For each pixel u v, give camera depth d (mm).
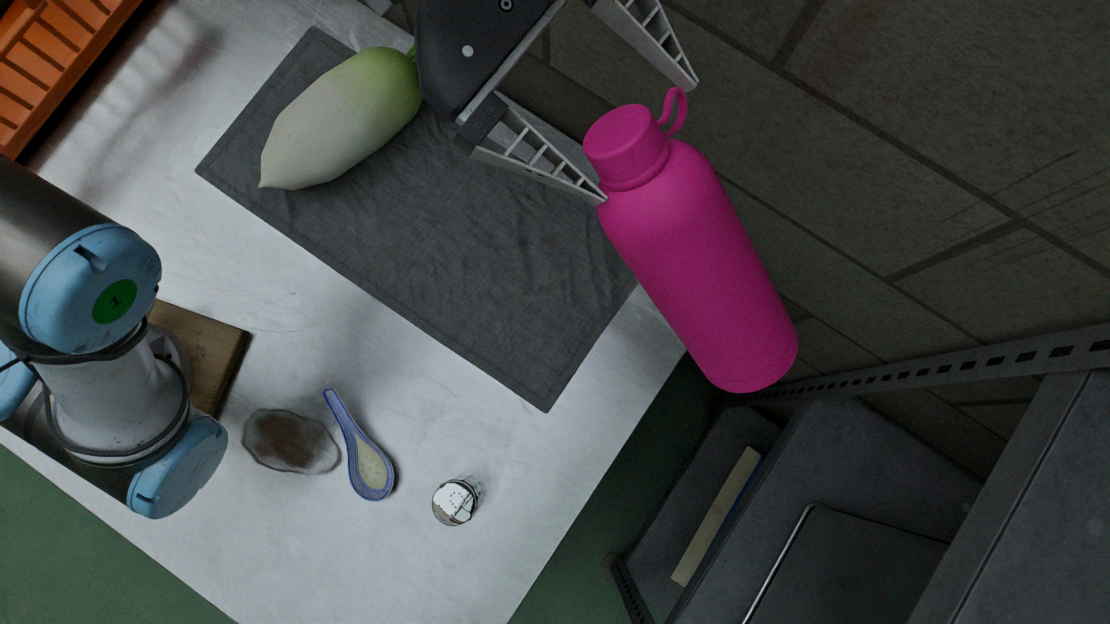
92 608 1566
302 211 790
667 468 1623
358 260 780
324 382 759
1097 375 488
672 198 370
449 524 657
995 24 359
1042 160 420
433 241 785
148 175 797
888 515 989
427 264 780
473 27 354
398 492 740
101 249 362
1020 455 501
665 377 761
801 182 611
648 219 374
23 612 1563
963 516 989
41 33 809
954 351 720
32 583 1574
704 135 642
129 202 791
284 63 819
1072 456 479
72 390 446
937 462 1001
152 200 792
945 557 507
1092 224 442
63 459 547
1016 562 467
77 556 1584
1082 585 465
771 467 1002
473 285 776
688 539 1495
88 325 376
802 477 997
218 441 588
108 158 800
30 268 351
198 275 778
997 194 471
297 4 833
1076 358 506
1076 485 476
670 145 383
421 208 791
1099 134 379
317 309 772
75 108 810
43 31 810
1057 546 469
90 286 362
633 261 405
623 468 1623
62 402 465
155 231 786
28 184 376
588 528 1600
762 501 991
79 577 1576
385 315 771
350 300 774
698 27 509
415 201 792
